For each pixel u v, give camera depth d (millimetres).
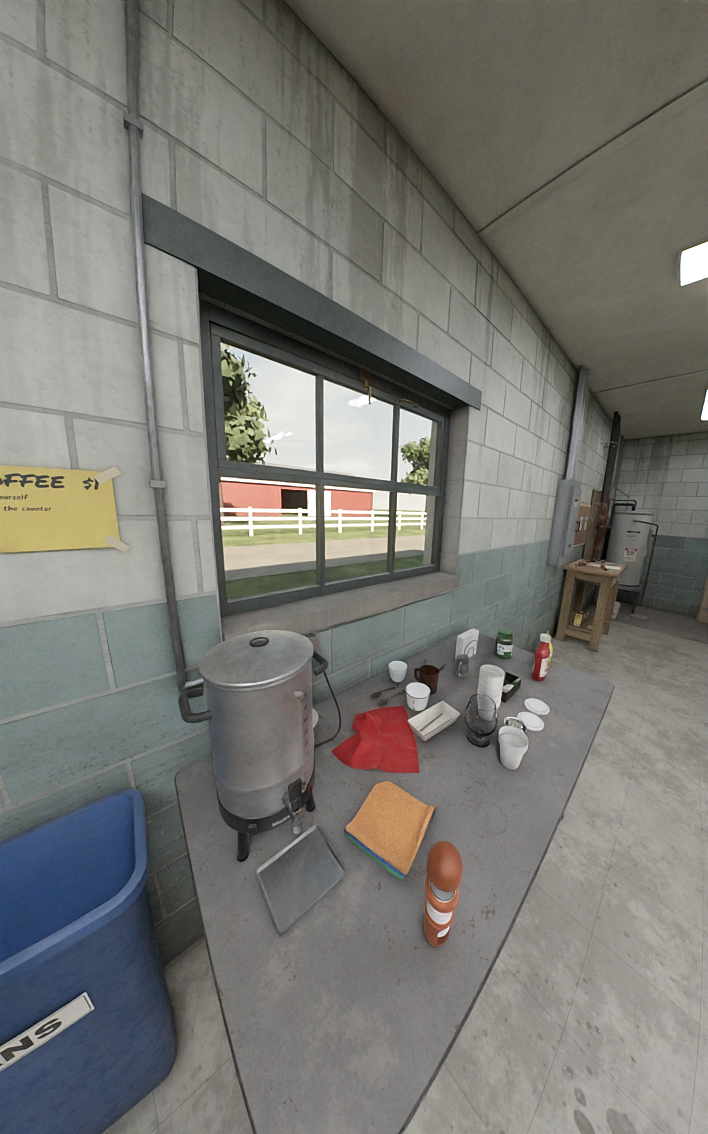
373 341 963
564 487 2501
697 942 872
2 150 409
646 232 1169
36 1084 421
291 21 634
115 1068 518
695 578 4065
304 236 758
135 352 575
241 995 381
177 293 603
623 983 795
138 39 477
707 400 2695
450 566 1609
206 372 758
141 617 658
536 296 1611
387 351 1010
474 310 1320
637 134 832
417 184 981
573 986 796
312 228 768
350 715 978
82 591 580
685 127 799
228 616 895
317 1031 353
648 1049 663
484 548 1765
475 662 1352
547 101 784
